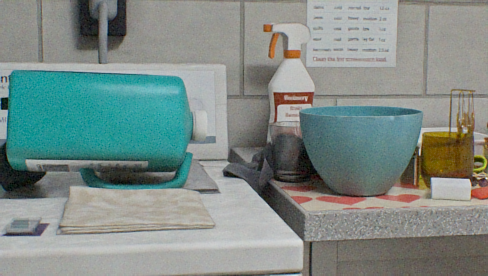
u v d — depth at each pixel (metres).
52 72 1.040
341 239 1.025
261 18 1.598
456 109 1.702
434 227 1.048
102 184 1.059
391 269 1.096
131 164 1.046
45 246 0.821
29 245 0.824
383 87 1.664
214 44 1.586
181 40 1.573
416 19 1.660
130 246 0.828
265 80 1.615
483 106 1.713
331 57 1.634
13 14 1.507
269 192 1.232
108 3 1.464
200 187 1.121
